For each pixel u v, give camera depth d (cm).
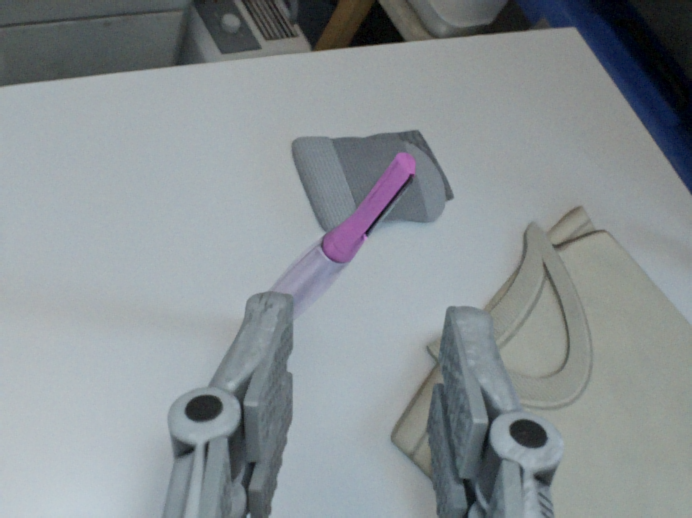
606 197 47.5
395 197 16.8
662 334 41.0
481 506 12.9
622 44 80.7
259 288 29.8
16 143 27.4
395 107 40.7
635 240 46.7
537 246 39.6
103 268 26.7
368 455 28.5
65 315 25.1
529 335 36.2
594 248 41.9
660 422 37.4
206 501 10.4
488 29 89.1
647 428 36.7
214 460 11.2
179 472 11.5
